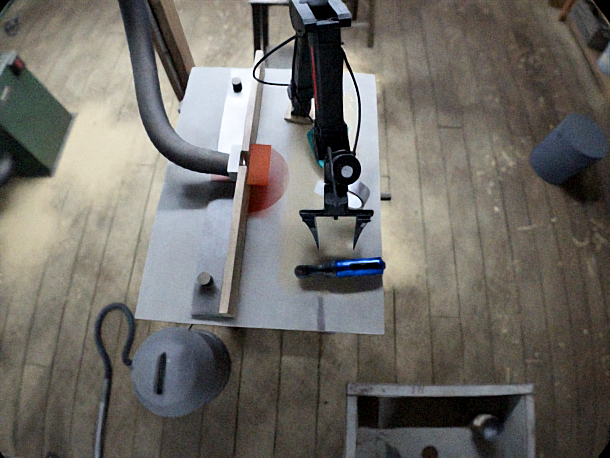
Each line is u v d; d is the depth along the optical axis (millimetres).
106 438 1408
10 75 1453
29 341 1550
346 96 973
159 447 1406
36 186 1861
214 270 774
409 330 1605
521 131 2042
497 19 2447
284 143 914
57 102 1860
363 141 919
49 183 1871
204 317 748
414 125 2036
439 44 2304
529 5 2561
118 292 1653
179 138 780
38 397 1454
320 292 771
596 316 1623
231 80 935
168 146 763
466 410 1388
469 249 1755
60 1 2532
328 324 746
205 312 740
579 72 2278
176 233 818
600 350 1558
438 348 1576
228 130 913
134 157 1935
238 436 1433
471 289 1679
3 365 1498
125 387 1494
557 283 1690
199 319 746
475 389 1257
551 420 1444
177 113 2049
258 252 803
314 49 554
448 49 2288
